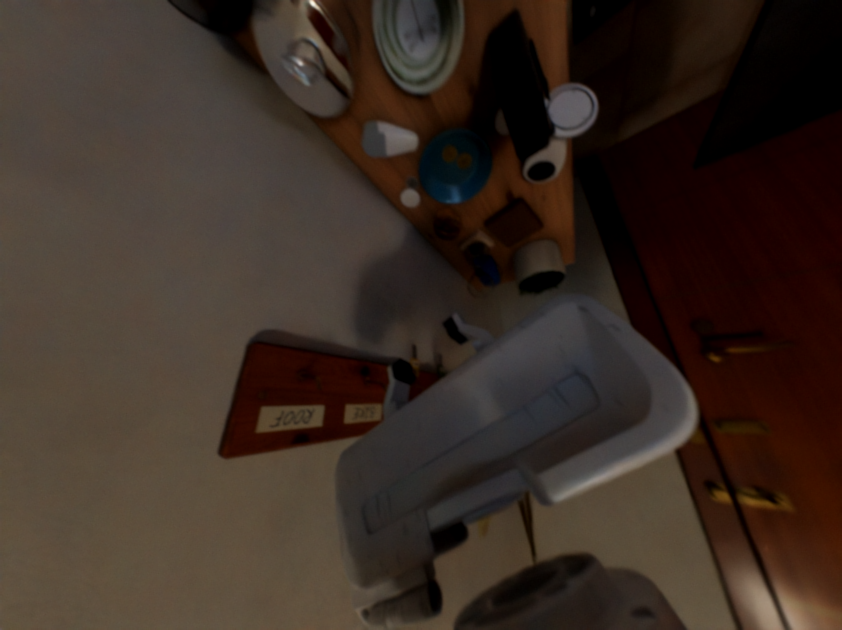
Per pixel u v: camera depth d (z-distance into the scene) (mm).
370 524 122
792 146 730
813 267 642
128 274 161
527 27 240
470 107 304
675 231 841
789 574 541
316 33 201
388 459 131
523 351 111
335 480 150
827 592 510
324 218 319
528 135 234
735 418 648
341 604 236
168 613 146
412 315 459
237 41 247
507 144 349
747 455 620
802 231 671
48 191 141
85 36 166
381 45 236
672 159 909
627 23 723
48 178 141
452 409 121
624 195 974
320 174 329
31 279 130
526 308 1100
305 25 196
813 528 540
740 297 705
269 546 196
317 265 294
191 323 183
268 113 278
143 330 161
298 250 275
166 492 155
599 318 94
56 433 127
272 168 268
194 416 174
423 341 474
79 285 143
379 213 433
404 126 324
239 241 224
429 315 519
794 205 693
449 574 393
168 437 161
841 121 686
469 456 107
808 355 608
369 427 291
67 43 158
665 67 821
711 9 700
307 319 267
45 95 147
